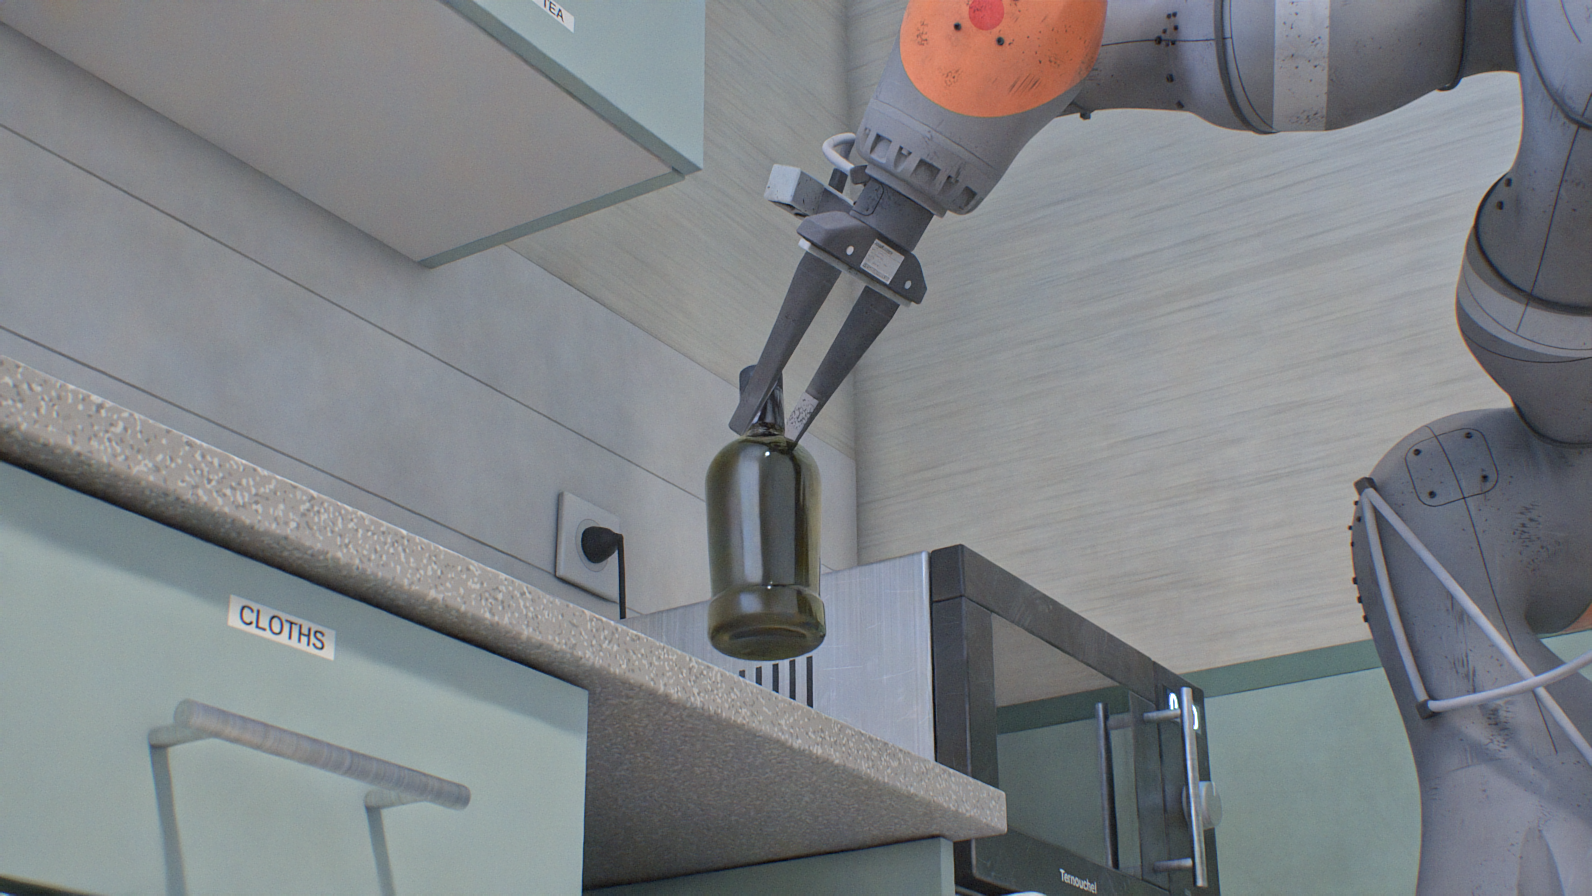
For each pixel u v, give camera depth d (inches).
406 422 72.64
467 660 42.49
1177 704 75.92
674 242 90.04
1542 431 60.11
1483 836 58.17
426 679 41.36
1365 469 84.85
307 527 38.54
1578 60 51.04
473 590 42.02
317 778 38.35
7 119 61.03
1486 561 61.02
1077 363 93.99
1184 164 94.36
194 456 36.62
